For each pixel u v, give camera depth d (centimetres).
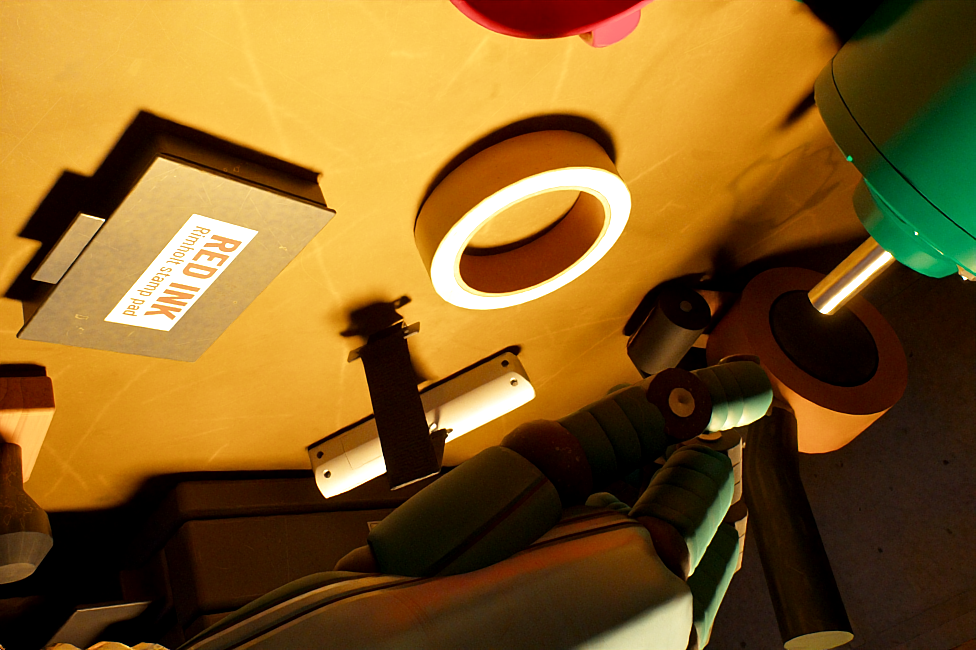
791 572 47.5
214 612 49.6
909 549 66.9
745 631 75.3
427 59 34.0
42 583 59.0
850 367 56.1
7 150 30.5
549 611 13.9
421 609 13.4
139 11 28.1
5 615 61.0
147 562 55.0
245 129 33.6
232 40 30.2
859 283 41.7
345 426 56.5
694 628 16.0
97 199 33.7
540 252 46.4
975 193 31.2
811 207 55.4
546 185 38.9
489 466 15.5
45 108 29.7
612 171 40.3
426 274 45.9
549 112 39.1
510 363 55.3
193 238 34.6
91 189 33.2
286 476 59.3
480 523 14.5
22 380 39.7
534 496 15.1
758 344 55.7
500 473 15.3
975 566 63.5
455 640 13.3
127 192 31.7
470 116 37.5
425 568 14.1
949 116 31.3
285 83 32.5
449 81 35.4
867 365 56.6
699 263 56.0
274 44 30.9
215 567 50.7
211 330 40.0
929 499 66.3
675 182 47.4
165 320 38.1
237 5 29.2
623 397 16.9
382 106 35.2
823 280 43.0
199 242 34.9
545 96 38.2
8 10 26.5
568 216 45.9
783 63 42.4
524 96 37.7
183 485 53.0
